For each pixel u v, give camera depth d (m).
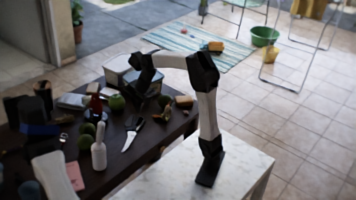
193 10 4.851
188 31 4.235
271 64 3.700
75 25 3.720
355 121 2.962
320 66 3.740
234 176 1.284
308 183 2.344
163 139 1.471
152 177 1.252
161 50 1.260
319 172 2.435
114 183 1.376
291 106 3.080
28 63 3.361
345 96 3.278
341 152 2.624
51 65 3.360
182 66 1.156
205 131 1.211
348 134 2.809
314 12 2.783
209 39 4.088
